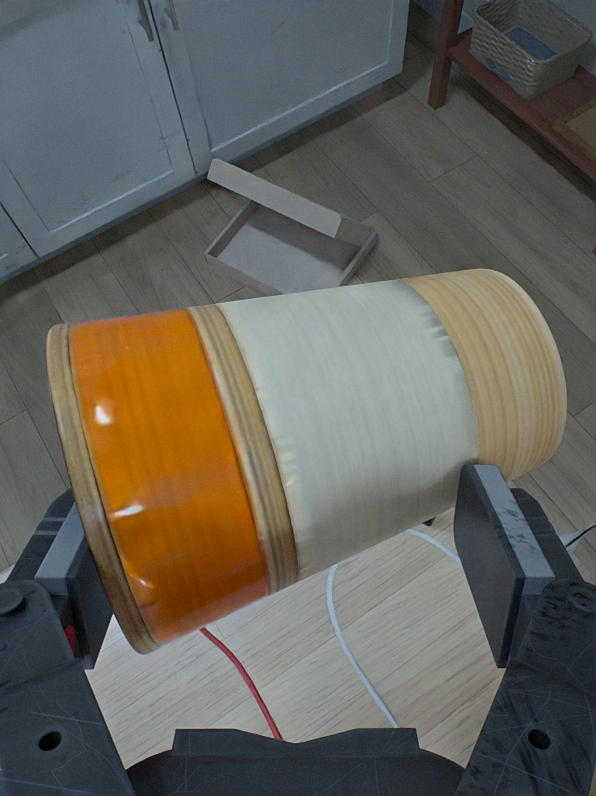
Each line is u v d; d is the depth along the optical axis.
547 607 0.096
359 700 0.424
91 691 0.076
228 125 1.625
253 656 0.439
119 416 0.114
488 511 0.119
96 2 1.207
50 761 0.069
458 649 0.435
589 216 1.711
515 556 0.108
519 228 1.704
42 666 0.086
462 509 0.137
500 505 0.121
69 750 0.070
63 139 1.389
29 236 1.527
